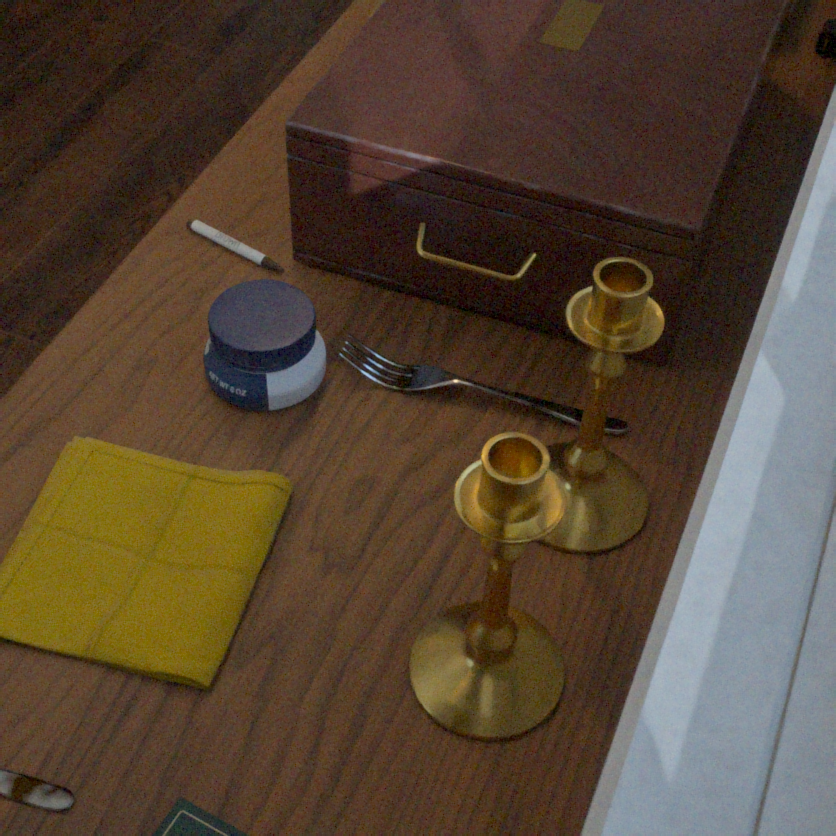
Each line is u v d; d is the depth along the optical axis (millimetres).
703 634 375
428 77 871
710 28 924
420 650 696
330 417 822
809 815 338
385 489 782
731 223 970
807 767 347
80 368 846
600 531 752
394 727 672
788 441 428
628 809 337
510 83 868
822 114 1073
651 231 781
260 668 694
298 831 631
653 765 346
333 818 636
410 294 905
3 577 720
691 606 382
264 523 747
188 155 2438
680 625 377
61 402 824
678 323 848
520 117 841
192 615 700
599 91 864
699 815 336
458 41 903
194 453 798
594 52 898
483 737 665
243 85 2606
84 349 858
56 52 2672
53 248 2241
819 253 496
